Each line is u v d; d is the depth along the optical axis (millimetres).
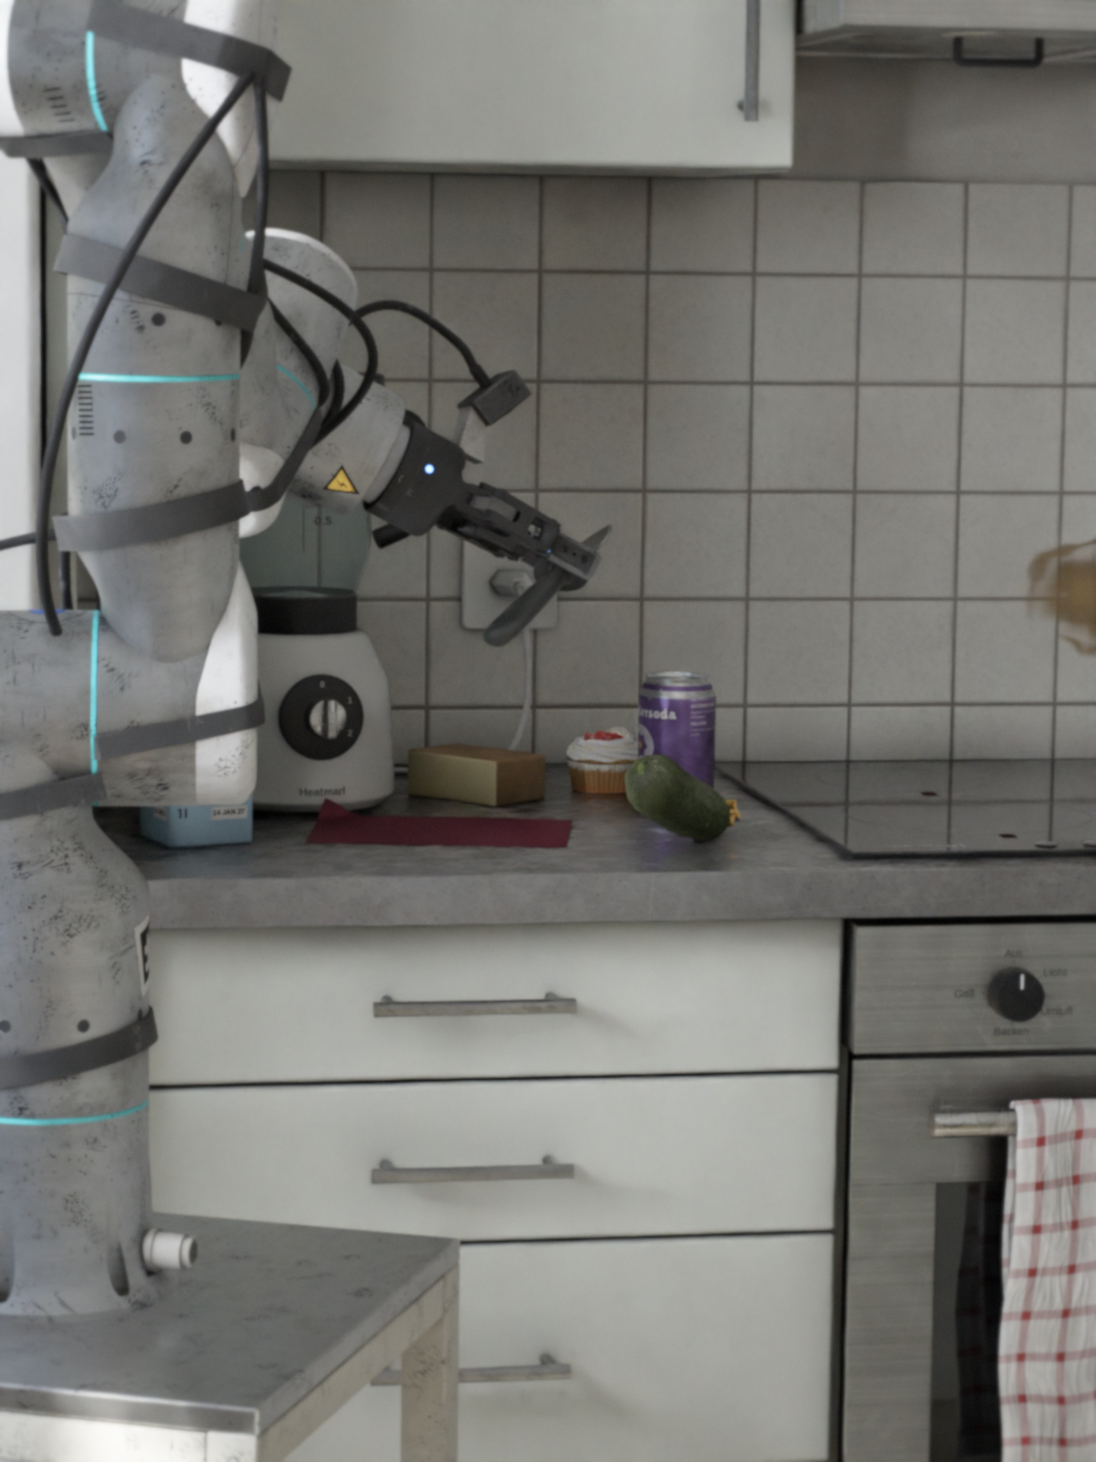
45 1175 2287
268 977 2892
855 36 3152
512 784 3230
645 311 3454
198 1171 2903
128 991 2304
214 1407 2125
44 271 2807
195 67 2225
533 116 3071
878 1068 2959
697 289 3460
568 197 3429
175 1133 2896
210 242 2241
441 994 2917
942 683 3548
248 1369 2193
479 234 3420
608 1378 2980
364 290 3409
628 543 3480
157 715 2260
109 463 2250
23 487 2740
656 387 3465
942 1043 2966
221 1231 2499
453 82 3056
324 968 2899
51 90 2252
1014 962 2967
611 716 3498
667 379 3466
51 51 2244
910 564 3528
